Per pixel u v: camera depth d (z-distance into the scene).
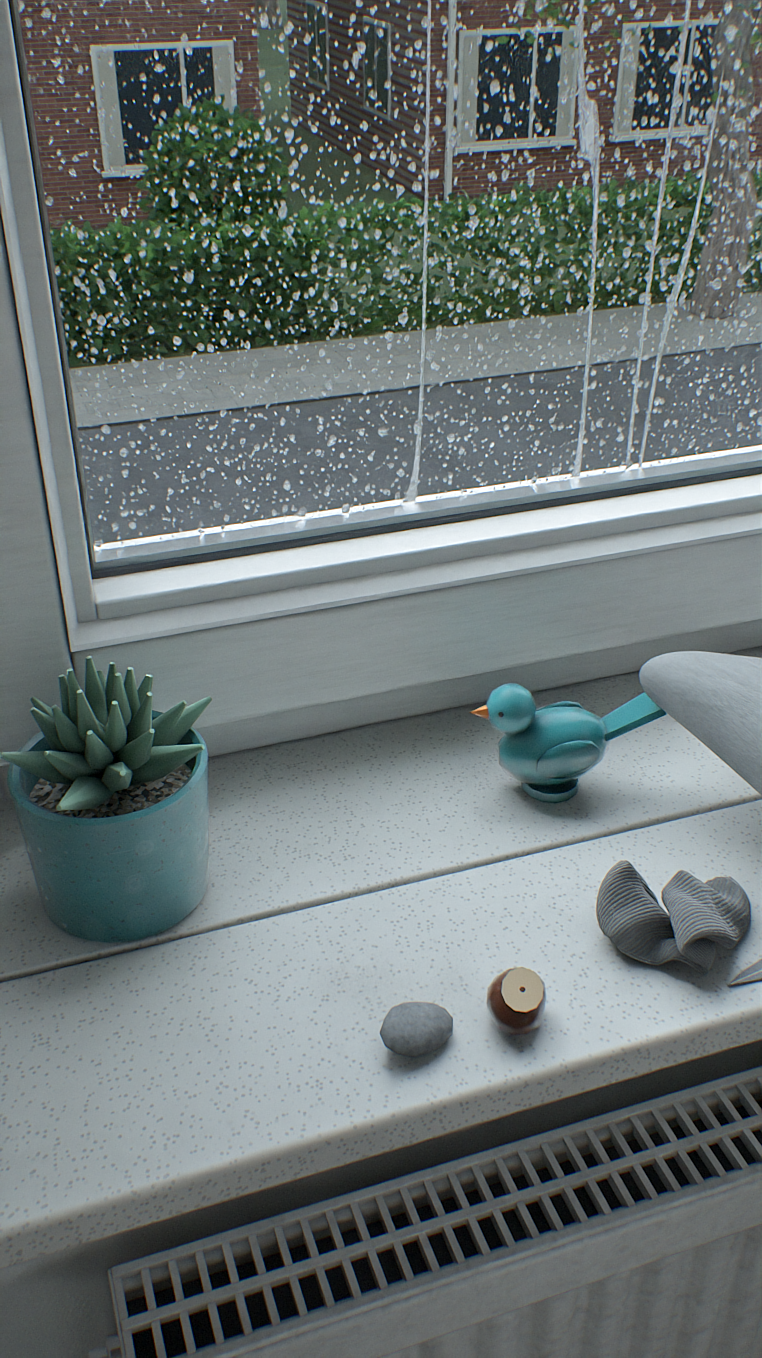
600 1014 0.552
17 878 0.627
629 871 0.578
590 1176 0.693
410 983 0.567
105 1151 0.494
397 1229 0.682
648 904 0.575
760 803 0.676
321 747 0.719
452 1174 0.695
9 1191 0.480
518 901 0.612
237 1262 0.663
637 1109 0.730
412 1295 0.640
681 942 0.558
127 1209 0.480
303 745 0.721
